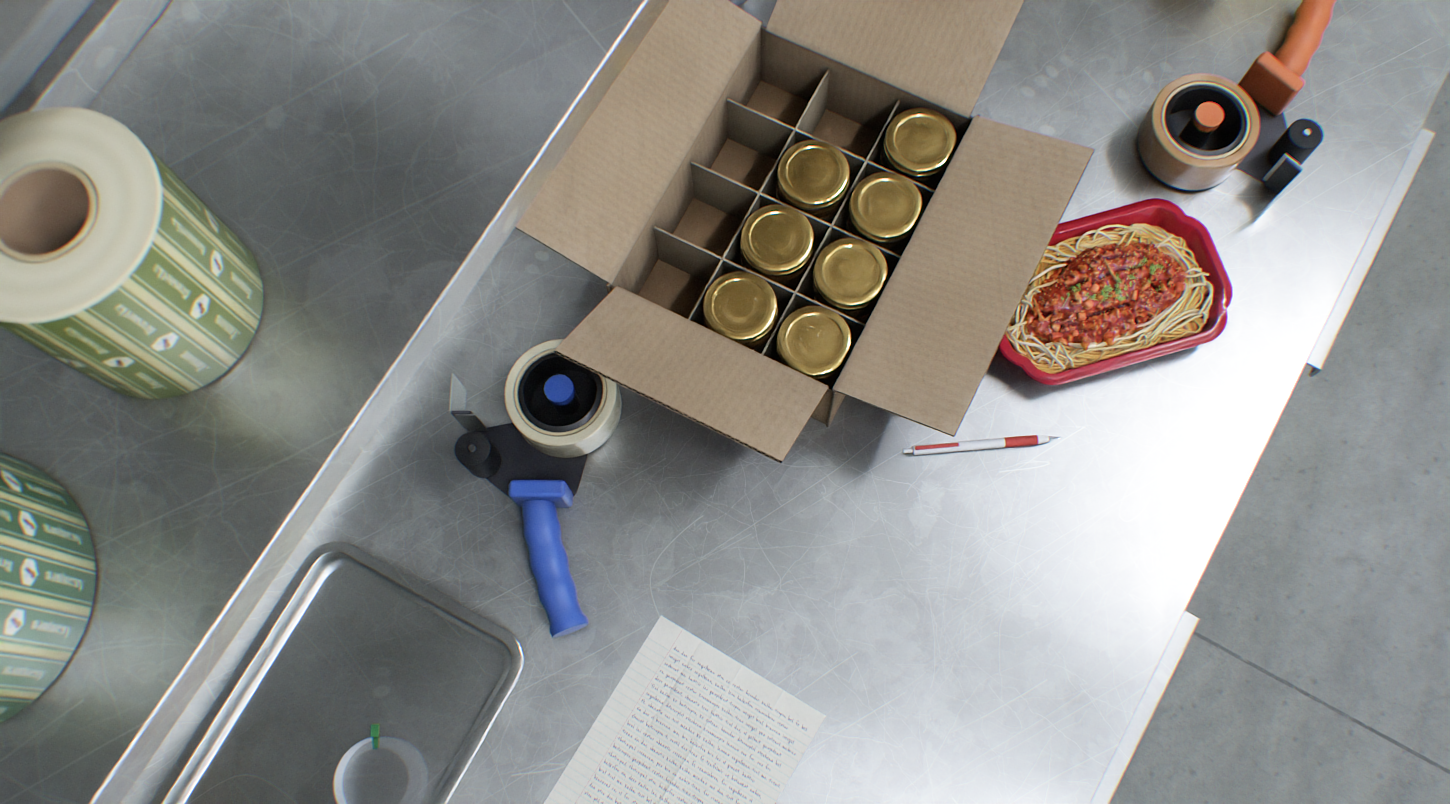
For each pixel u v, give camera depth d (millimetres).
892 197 1104
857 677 1083
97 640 587
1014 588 1100
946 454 1135
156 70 670
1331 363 2064
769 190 1151
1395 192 1279
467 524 1128
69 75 643
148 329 550
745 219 1114
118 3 649
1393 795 1877
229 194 649
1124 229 1176
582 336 1018
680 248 1129
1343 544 1982
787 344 1069
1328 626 1947
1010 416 1143
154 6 672
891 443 1139
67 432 616
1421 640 1938
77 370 584
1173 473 1125
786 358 1065
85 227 521
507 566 1117
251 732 1079
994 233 1061
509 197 645
